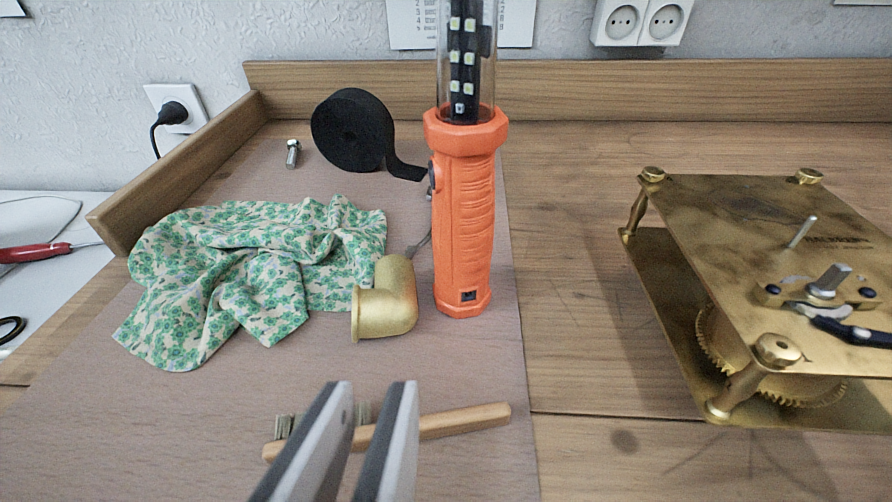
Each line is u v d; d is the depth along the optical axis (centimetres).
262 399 25.6
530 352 28.1
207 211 38.5
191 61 59.9
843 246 20.7
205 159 47.8
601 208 41.9
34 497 21.5
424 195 44.4
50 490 21.7
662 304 24.2
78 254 62.4
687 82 55.0
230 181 47.8
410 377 26.7
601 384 26.1
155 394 26.1
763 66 53.0
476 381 26.3
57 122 68.6
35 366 28.1
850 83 53.8
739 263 19.9
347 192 45.2
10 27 58.3
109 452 23.2
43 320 51.9
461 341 28.9
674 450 22.8
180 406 25.4
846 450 22.6
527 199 43.5
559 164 49.6
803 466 22.0
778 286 17.8
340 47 57.2
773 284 17.7
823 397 18.2
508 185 45.9
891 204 41.3
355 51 57.4
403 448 8.9
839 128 56.0
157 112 64.8
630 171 47.8
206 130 48.1
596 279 33.7
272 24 55.7
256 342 29.2
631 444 23.1
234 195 45.2
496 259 35.8
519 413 24.6
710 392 19.7
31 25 57.9
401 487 8.5
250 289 31.0
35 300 54.8
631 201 42.8
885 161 48.4
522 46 55.0
